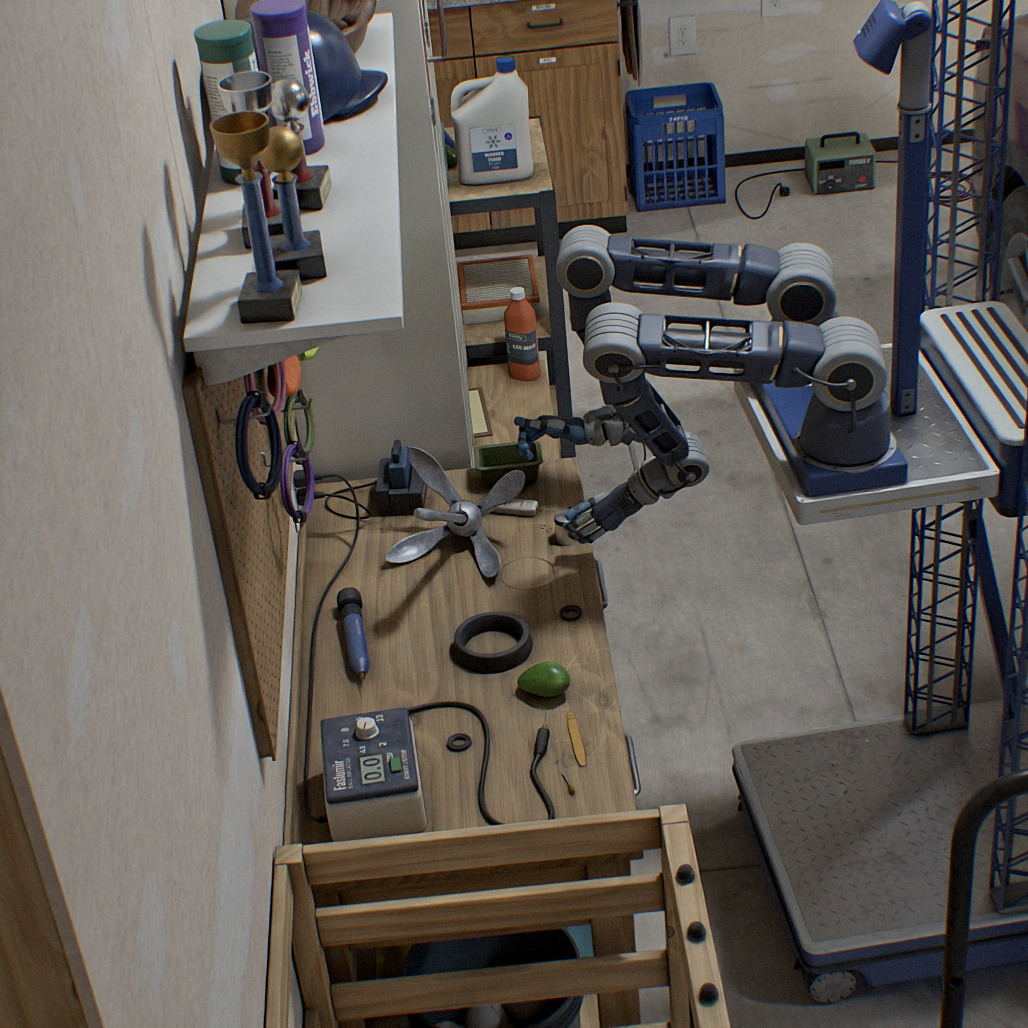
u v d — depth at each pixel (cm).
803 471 307.9
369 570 340.2
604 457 529.5
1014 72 489.7
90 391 179.9
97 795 165.1
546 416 343.7
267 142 219.1
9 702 140.0
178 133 253.0
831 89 663.9
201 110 277.8
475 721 303.9
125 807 175.9
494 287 499.7
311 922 273.9
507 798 288.6
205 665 229.1
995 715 401.2
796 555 484.3
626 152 672.6
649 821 268.8
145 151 225.3
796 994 367.7
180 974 193.5
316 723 306.8
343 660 319.6
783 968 373.3
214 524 244.5
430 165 333.3
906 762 391.8
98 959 159.1
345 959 289.6
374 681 314.4
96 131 196.5
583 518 330.5
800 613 464.7
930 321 337.6
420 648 320.5
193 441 237.4
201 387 234.6
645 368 300.1
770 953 376.7
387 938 278.8
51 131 175.0
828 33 652.5
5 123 157.6
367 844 268.7
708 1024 237.3
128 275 205.8
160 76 242.8
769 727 431.6
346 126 276.8
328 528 352.3
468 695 309.3
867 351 295.6
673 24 646.9
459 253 640.2
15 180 159.0
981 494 309.4
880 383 298.1
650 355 299.5
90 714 165.7
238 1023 225.5
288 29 258.8
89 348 181.5
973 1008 361.3
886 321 578.0
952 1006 253.0
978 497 309.6
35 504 154.1
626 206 627.2
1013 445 305.4
